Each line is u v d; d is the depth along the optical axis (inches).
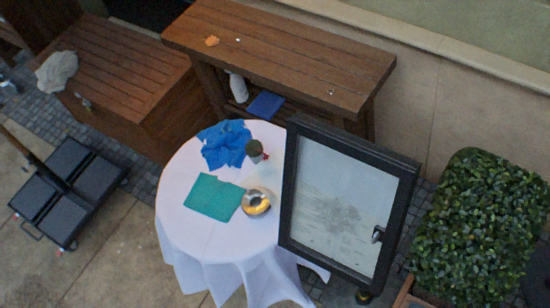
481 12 59.74
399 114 85.78
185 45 71.91
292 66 68.55
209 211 63.77
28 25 94.84
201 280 70.95
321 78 67.13
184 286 70.98
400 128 89.31
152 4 115.23
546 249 90.04
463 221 49.11
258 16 74.98
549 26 56.12
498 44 62.71
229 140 69.04
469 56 64.57
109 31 96.77
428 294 56.75
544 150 73.85
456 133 81.95
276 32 72.67
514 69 63.08
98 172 95.56
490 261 46.41
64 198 92.21
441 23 64.73
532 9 55.40
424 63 71.59
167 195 65.79
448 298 49.45
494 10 58.44
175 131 94.13
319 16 74.32
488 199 49.27
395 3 65.81
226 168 68.20
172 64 90.14
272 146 70.09
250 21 74.37
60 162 97.24
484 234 46.99
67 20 104.01
